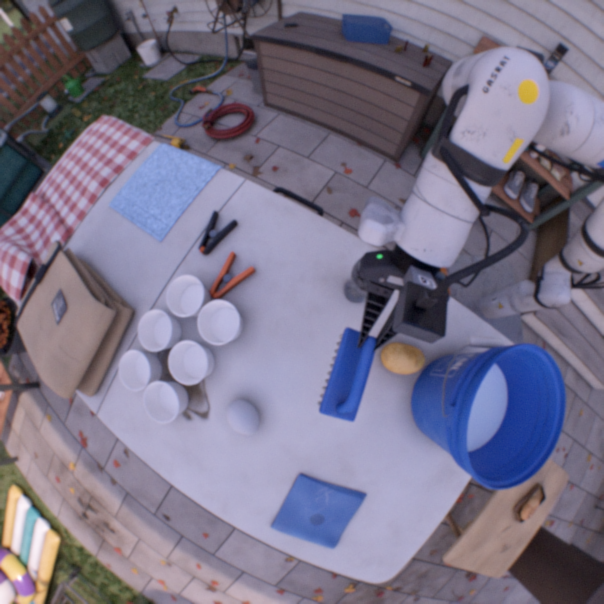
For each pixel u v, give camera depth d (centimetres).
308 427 49.7
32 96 147.0
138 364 50.7
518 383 39.1
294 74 120.5
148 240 57.6
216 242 56.1
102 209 59.9
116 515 102.3
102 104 166.7
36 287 43.2
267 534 44.1
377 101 113.2
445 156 15.8
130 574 91.3
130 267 56.2
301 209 59.1
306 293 55.2
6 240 49.9
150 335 51.0
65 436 111.0
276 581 97.0
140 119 160.9
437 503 45.5
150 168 61.9
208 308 49.6
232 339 50.4
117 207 59.4
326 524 44.4
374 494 46.5
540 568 56.7
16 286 47.0
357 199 142.3
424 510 45.2
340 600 93.4
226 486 46.6
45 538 80.6
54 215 58.9
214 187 60.5
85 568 87.7
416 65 93.3
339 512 45.0
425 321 19.0
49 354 39.0
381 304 30.0
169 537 101.5
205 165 61.4
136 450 47.4
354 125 138.8
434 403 39.5
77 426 113.2
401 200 142.4
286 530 43.3
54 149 158.2
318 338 53.3
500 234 140.3
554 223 124.2
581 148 12.1
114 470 109.0
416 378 51.7
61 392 39.8
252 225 58.2
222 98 159.7
